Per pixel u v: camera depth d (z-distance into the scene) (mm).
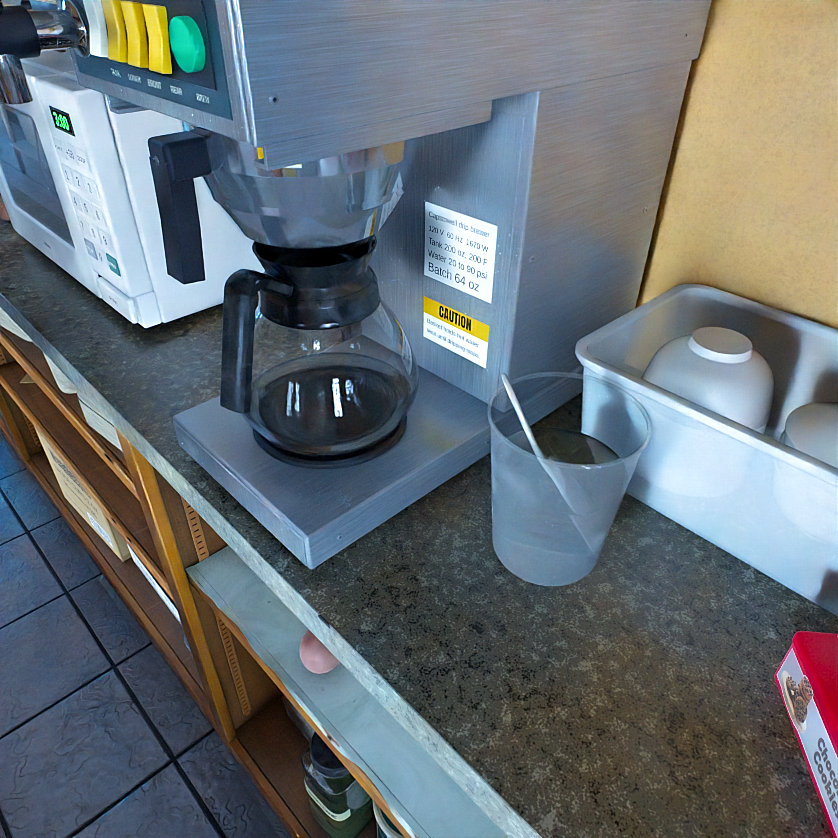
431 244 601
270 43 309
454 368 651
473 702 439
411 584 519
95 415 1032
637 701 440
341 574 527
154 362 788
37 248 1073
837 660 411
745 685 450
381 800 730
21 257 1043
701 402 546
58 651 1600
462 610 499
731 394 539
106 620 1673
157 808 1313
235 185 419
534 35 428
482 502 595
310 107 338
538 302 582
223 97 322
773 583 522
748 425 551
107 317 880
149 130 724
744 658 467
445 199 565
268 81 316
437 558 541
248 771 1229
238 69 306
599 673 457
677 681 452
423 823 709
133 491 1035
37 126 780
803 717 413
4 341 1387
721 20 571
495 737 420
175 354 803
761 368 552
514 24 411
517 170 498
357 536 542
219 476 586
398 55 361
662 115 589
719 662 464
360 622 490
